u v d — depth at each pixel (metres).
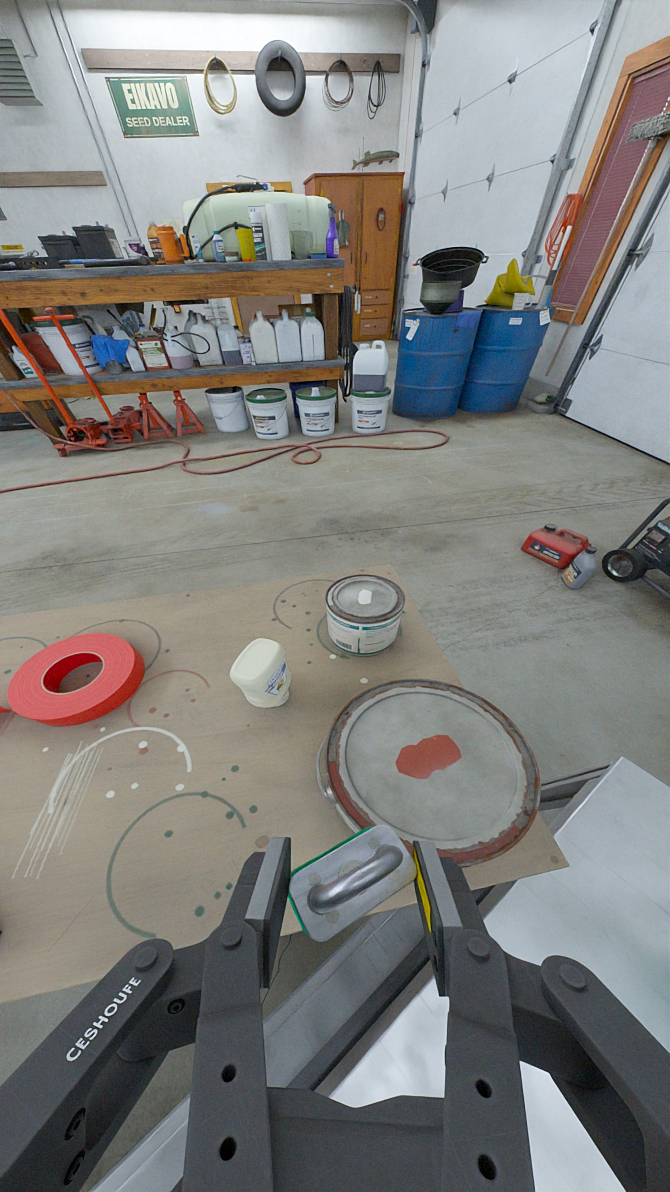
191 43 4.163
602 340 2.729
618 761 0.493
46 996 0.757
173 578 1.738
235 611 0.653
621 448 2.697
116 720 0.504
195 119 4.587
